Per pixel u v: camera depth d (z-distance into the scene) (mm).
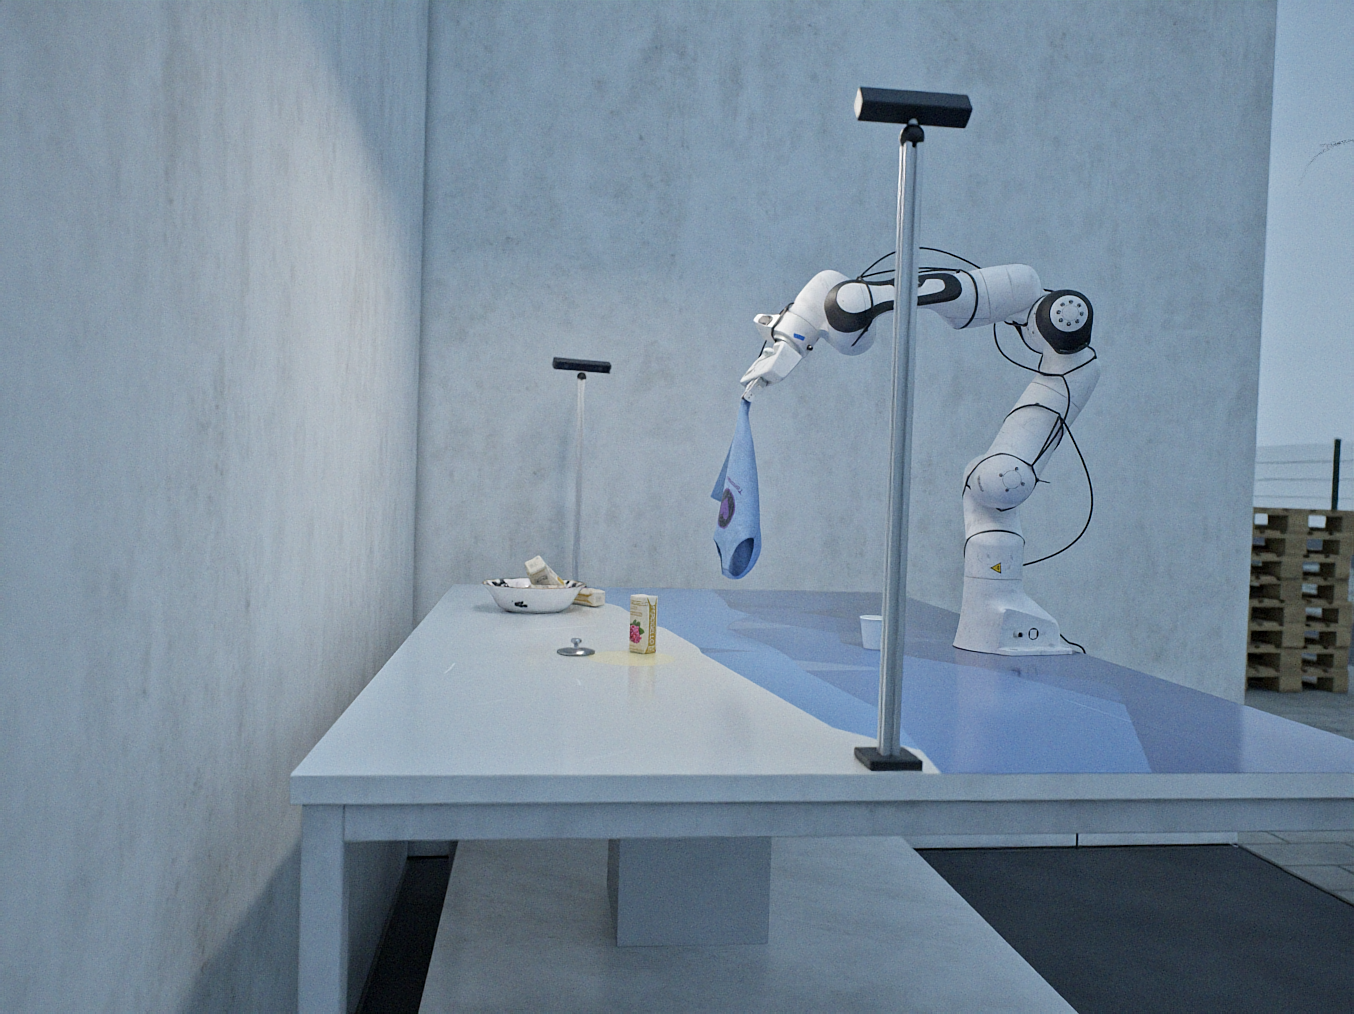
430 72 3096
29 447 719
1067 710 1455
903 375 1122
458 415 3140
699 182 3215
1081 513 3420
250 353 1268
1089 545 3428
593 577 3211
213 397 1127
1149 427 3443
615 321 3194
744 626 2219
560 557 3195
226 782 1218
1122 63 3388
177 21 984
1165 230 3428
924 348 3330
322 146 1649
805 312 2033
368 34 2047
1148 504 3451
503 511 3167
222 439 1164
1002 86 3336
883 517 3330
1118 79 3388
